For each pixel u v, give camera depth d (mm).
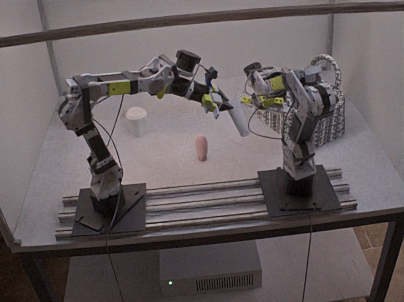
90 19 2064
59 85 2214
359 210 1474
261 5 2090
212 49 2197
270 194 1516
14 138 1597
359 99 1928
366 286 1860
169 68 1331
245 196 1533
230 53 2215
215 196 1537
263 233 1494
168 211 1521
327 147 1763
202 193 1594
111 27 1067
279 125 1827
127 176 1703
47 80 2069
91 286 1966
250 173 1670
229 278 1859
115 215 1414
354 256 2000
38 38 1069
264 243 2111
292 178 1456
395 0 1461
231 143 1827
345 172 1635
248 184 1588
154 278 1987
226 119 1971
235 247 1951
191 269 1870
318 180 1555
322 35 2193
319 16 2137
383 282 1708
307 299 1839
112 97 2198
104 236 1453
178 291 1883
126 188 1574
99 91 1252
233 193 1589
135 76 1329
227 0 2066
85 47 2138
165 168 1727
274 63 2261
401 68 1492
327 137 1763
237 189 1596
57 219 1536
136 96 2188
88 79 1292
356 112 1950
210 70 1424
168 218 1511
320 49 2234
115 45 2146
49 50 2109
